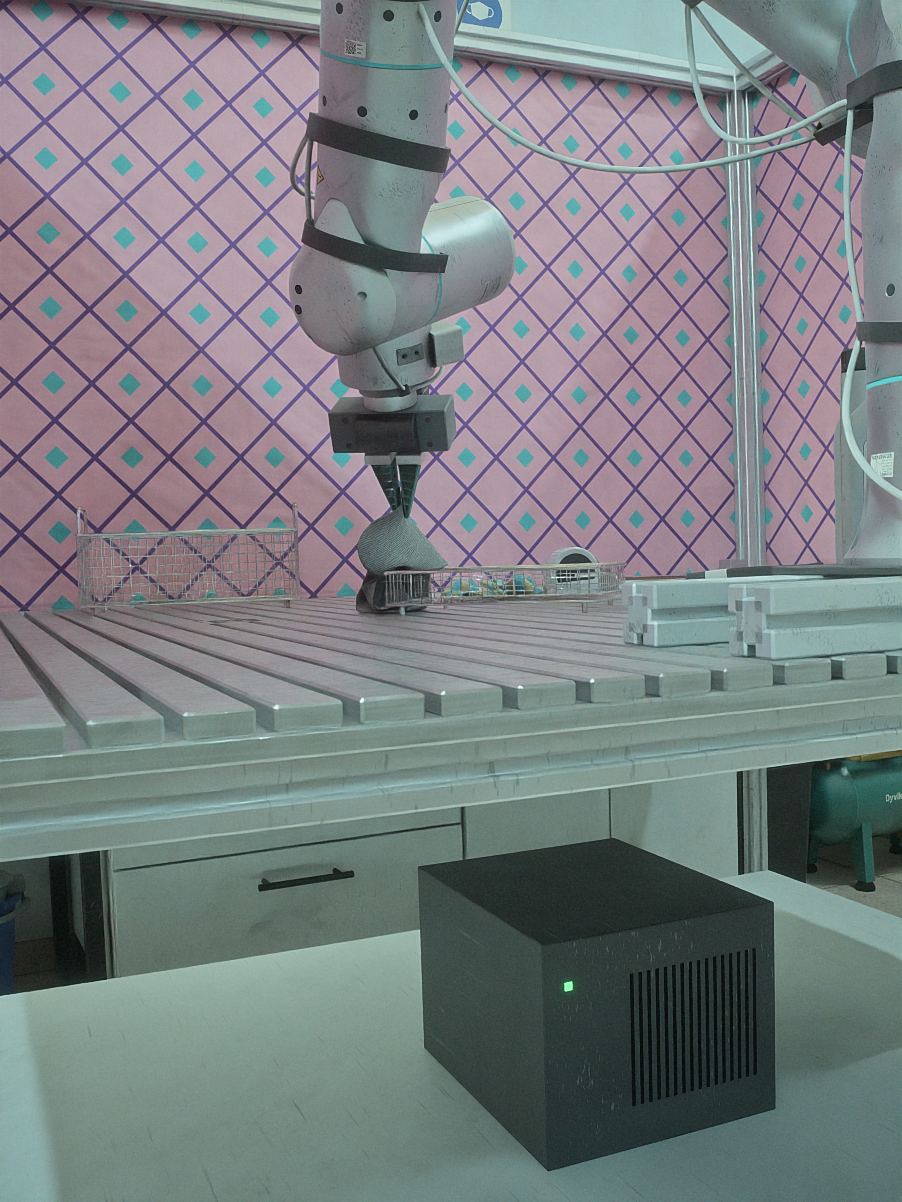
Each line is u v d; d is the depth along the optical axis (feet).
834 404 6.445
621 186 6.744
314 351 6.050
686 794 7.781
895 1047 4.529
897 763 9.320
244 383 5.910
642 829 7.635
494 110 6.414
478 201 3.517
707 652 2.258
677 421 6.936
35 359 5.510
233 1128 4.065
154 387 5.734
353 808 1.743
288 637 3.081
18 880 6.677
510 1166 3.756
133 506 5.711
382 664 2.231
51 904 7.816
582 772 1.896
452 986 4.383
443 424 3.891
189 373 5.800
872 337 2.515
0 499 5.467
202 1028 4.964
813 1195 3.506
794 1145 3.813
